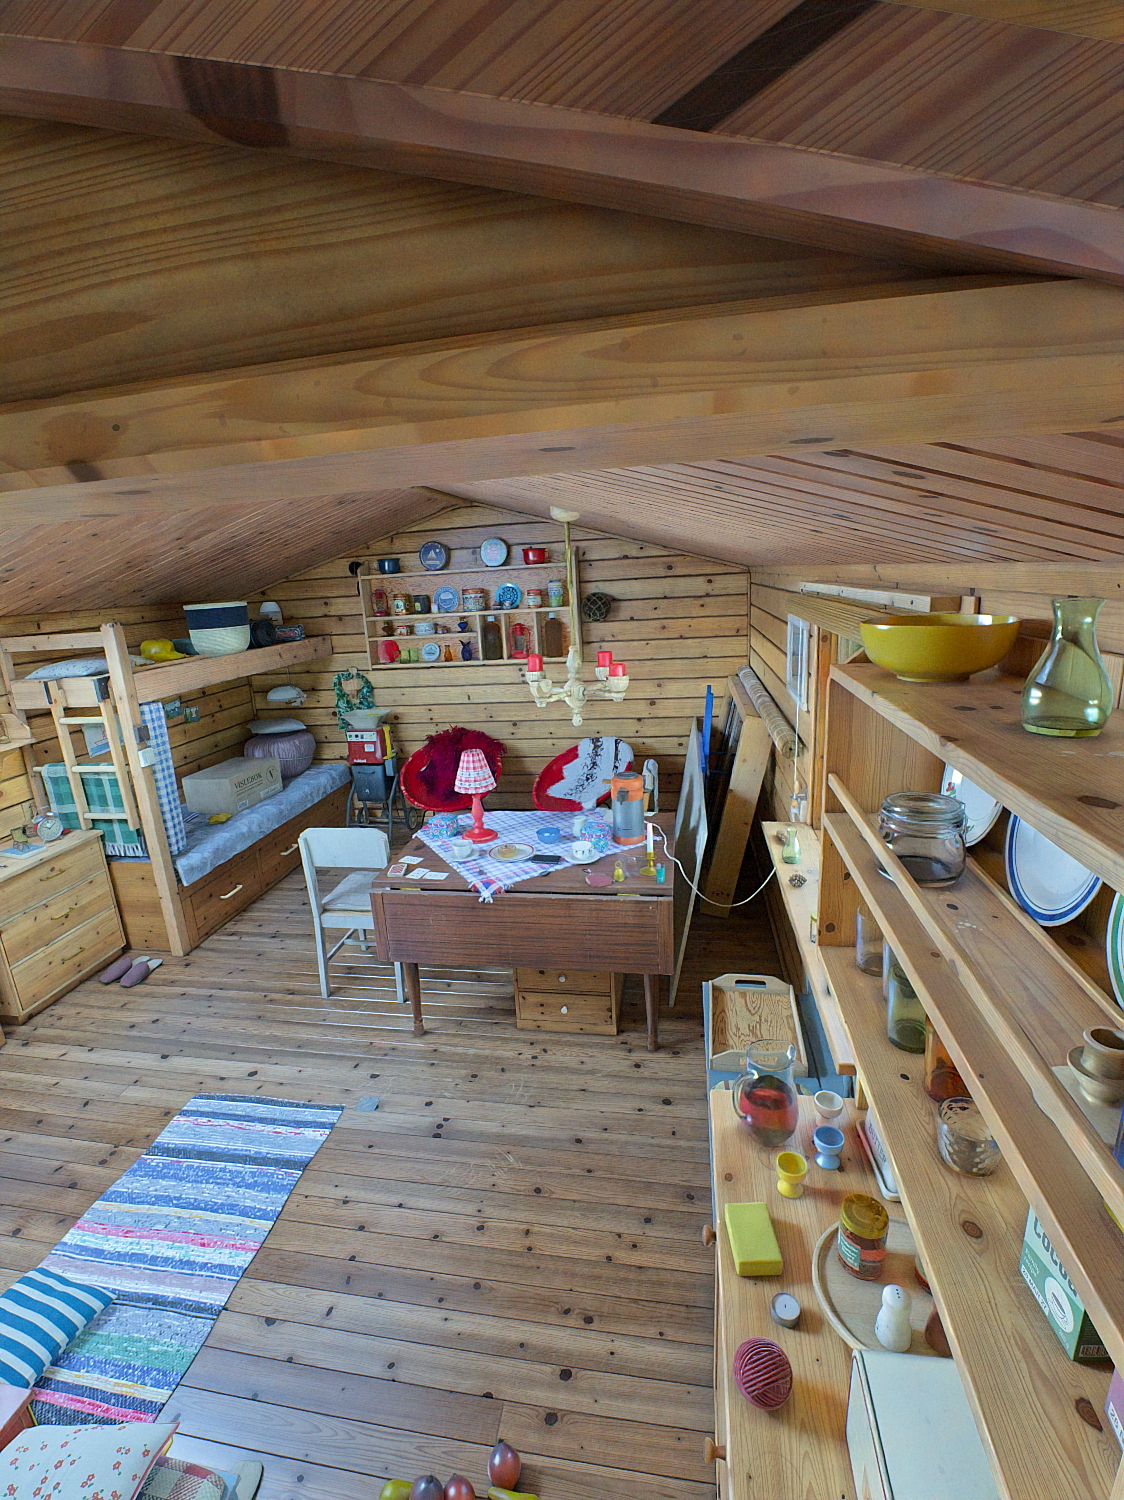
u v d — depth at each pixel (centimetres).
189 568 390.6
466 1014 305.0
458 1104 252.3
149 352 27.2
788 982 305.7
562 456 30.1
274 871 451.4
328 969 347.7
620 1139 232.0
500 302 24.5
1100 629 75.3
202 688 494.6
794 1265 99.1
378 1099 256.8
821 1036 208.8
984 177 18.7
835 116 18.9
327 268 25.2
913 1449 64.6
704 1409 153.7
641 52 19.3
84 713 394.8
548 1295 181.8
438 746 503.7
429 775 503.2
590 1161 223.9
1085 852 38.9
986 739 59.6
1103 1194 37.6
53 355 27.9
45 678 354.1
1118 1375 49.8
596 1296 180.8
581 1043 281.5
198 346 26.8
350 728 509.4
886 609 140.0
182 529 316.3
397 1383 162.7
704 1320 172.9
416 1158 229.4
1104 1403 51.9
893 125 18.8
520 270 24.1
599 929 254.1
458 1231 201.9
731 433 27.0
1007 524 64.7
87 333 27.4
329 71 20.9
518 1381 161.8
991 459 43.2
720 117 19.4
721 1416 127.2
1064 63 17.7
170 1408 159.1
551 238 23.6
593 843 285.8
